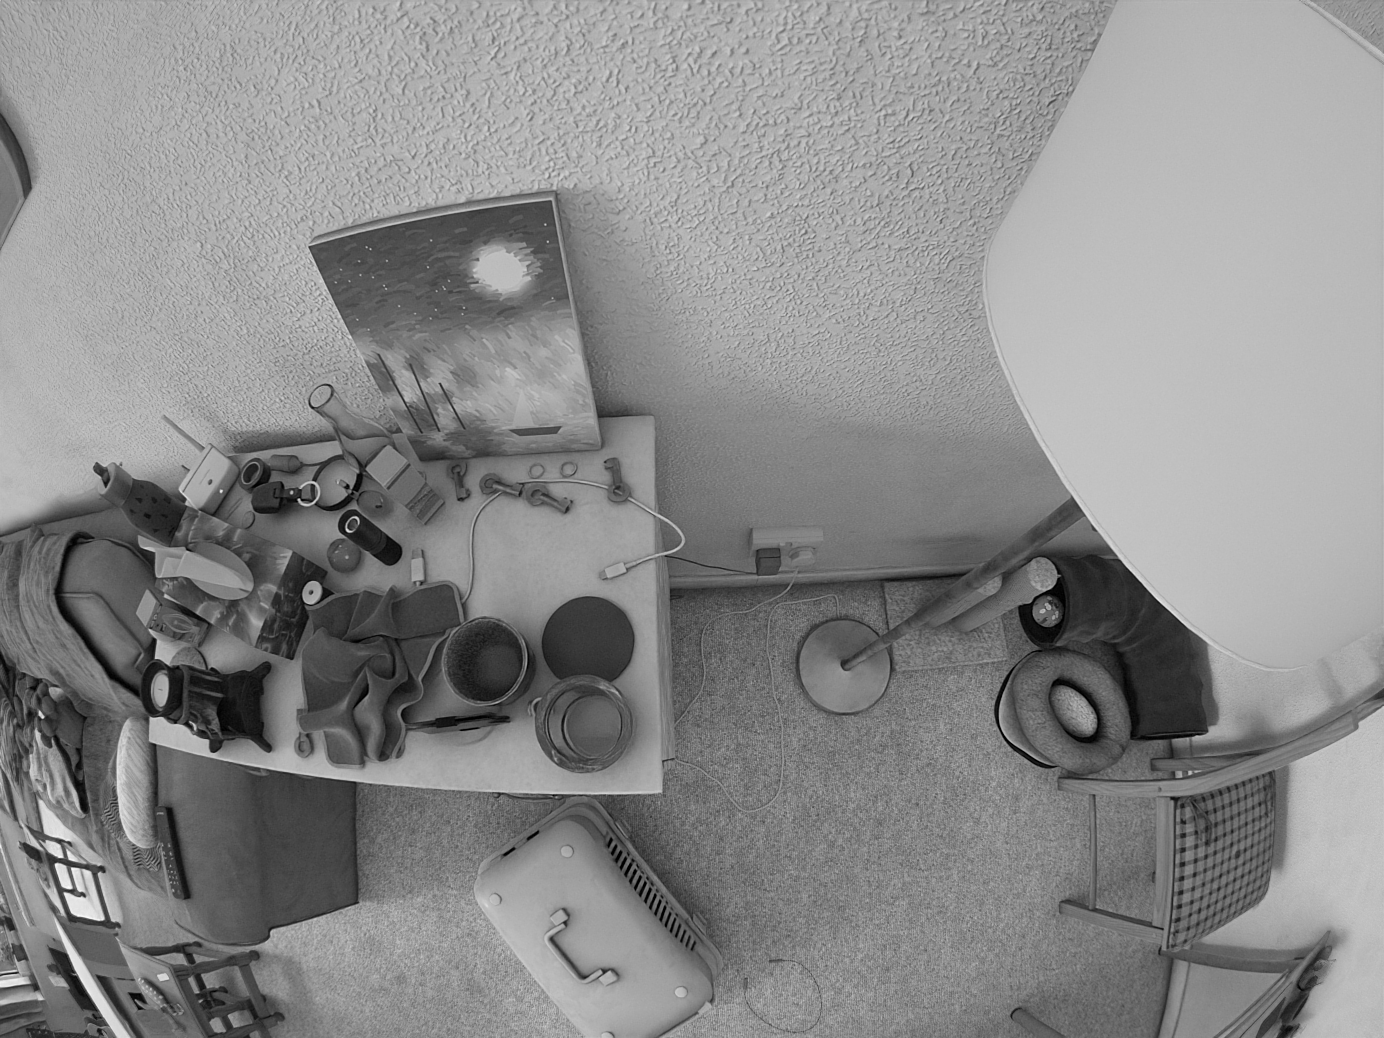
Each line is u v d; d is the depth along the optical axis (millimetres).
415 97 296
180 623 510
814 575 1395
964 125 345
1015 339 266
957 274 506
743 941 1134
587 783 532
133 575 630
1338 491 122
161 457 663
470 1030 1003
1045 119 325
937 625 1380
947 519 1128
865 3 256
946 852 1214
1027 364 259
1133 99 140
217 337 471
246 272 403
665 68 309
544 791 527
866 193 419
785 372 662
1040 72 284
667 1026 826
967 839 1225
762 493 976
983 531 1206
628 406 712
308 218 371
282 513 627
